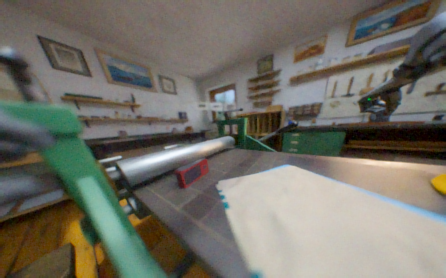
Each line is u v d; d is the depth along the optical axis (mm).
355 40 1379
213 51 1815
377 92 298
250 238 112
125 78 1708
